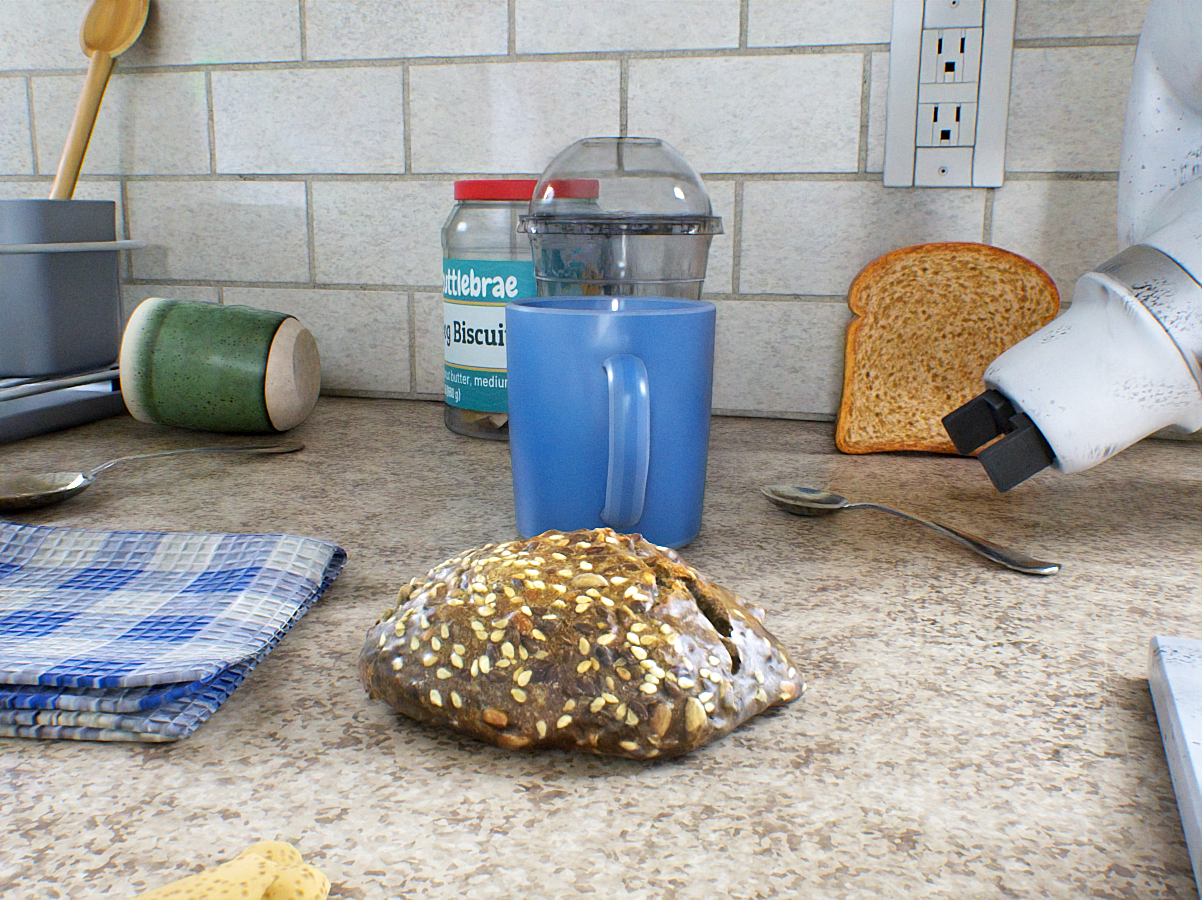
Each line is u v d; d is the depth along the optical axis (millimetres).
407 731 297
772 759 283
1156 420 447
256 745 289
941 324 625
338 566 425
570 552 310
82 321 743
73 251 711
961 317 623
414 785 269
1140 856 241
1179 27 464
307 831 249
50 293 713
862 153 712
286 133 810
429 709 288
